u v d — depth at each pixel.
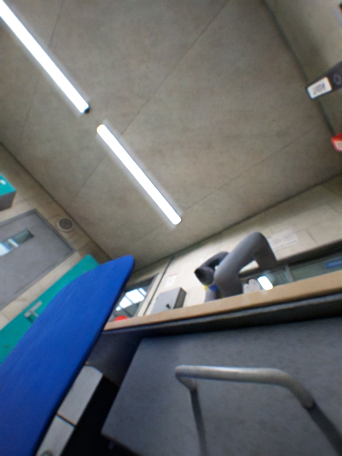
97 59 1.566
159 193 2.055
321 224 1.104
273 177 1.585
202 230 2.140
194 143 1.669
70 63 1.660
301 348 0.150
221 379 0.142
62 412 0.620
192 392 0.180
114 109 1.753
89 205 2.585
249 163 1.595
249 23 1.143
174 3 1.212
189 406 0.171
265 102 1.333
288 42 1.119
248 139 1.501
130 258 0.326
